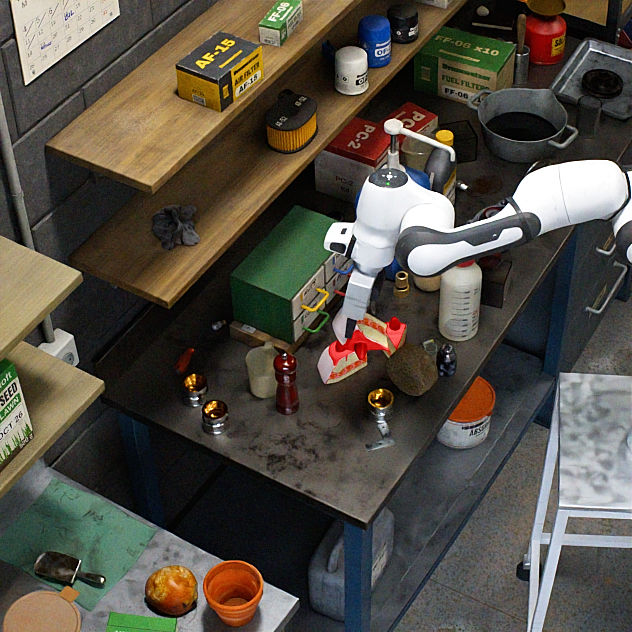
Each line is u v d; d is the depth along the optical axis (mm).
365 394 2793
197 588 2477
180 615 2445
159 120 2413
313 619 3131
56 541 2588
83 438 2870
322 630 3106
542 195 2256
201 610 2451
